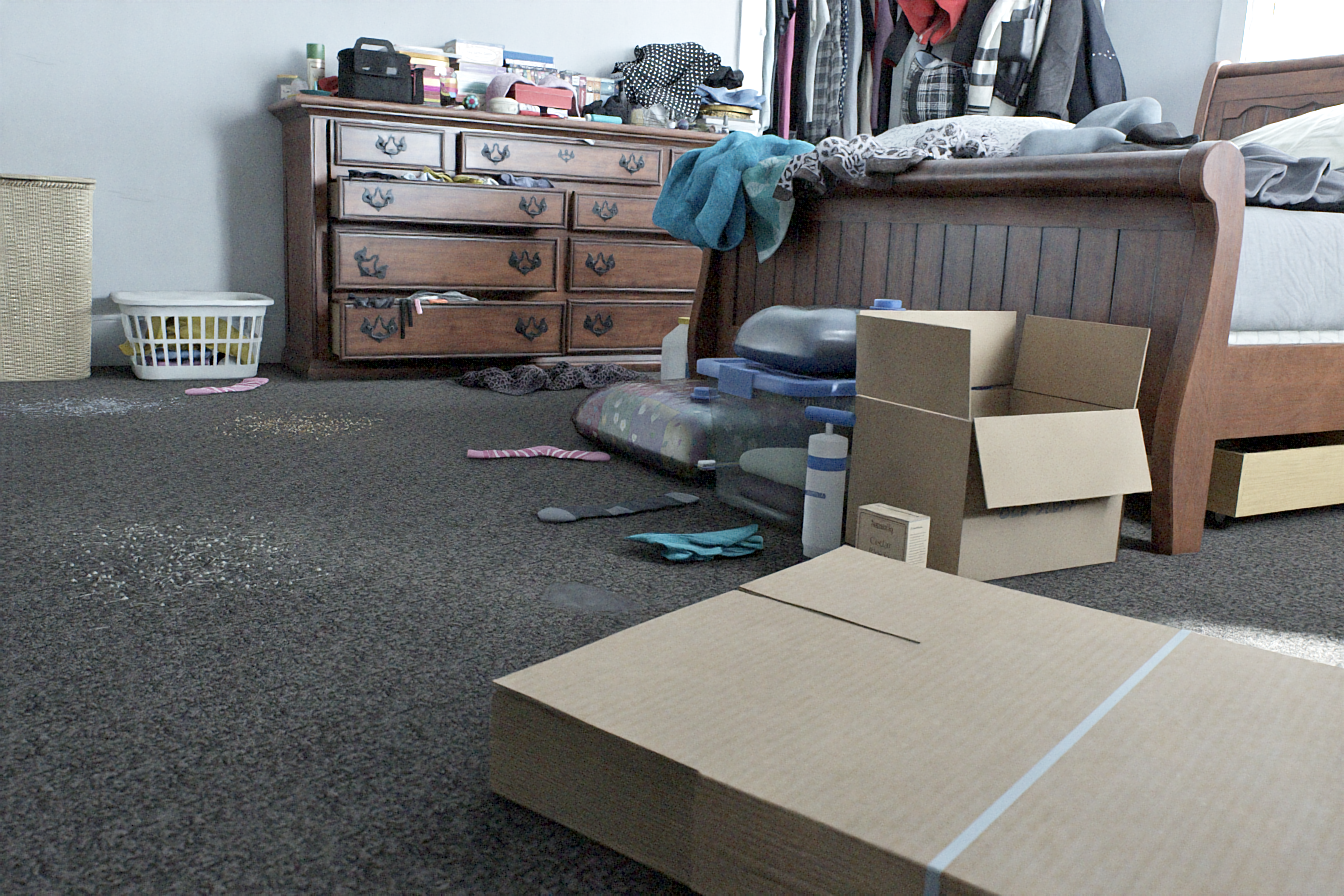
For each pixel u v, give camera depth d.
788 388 1.947
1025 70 4.636
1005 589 1.410
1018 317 2.341
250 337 3.571
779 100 5.027
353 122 3.557
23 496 2.052
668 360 3.555
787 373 2.096
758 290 3.163
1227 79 4.183
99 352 3.724
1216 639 1.266
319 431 2.788
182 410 2.989
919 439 1.817
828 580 1.400
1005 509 1.788
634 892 0.917
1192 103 4.455
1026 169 2.194
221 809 1.015
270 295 3.970
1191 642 1.252
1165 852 0.812
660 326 4.227
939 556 1.791
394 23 4.006
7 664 1.309
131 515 1.959
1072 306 2.222
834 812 0.845
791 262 3.020
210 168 3.802
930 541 1.807
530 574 1.733
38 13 3.486
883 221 2.678
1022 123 2.922
